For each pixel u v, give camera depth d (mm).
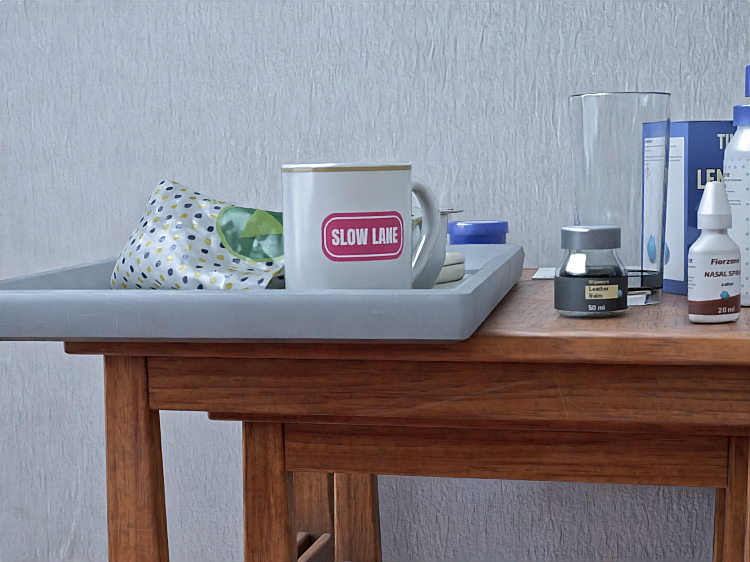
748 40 1264
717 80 1274
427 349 832
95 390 1459
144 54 1409
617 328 820
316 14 1361
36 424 1480
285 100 1377
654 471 912
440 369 851
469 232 1220
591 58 1300
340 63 1360
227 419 962
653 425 889
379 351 839
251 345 859
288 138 1380
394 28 1343
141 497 907
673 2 1277
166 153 1414
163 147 1414
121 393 904
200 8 1390
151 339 792
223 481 1433
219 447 1430
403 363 857
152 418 906
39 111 1444
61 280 951
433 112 1342
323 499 1334
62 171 1444
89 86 1427
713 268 830
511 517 1362
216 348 865
